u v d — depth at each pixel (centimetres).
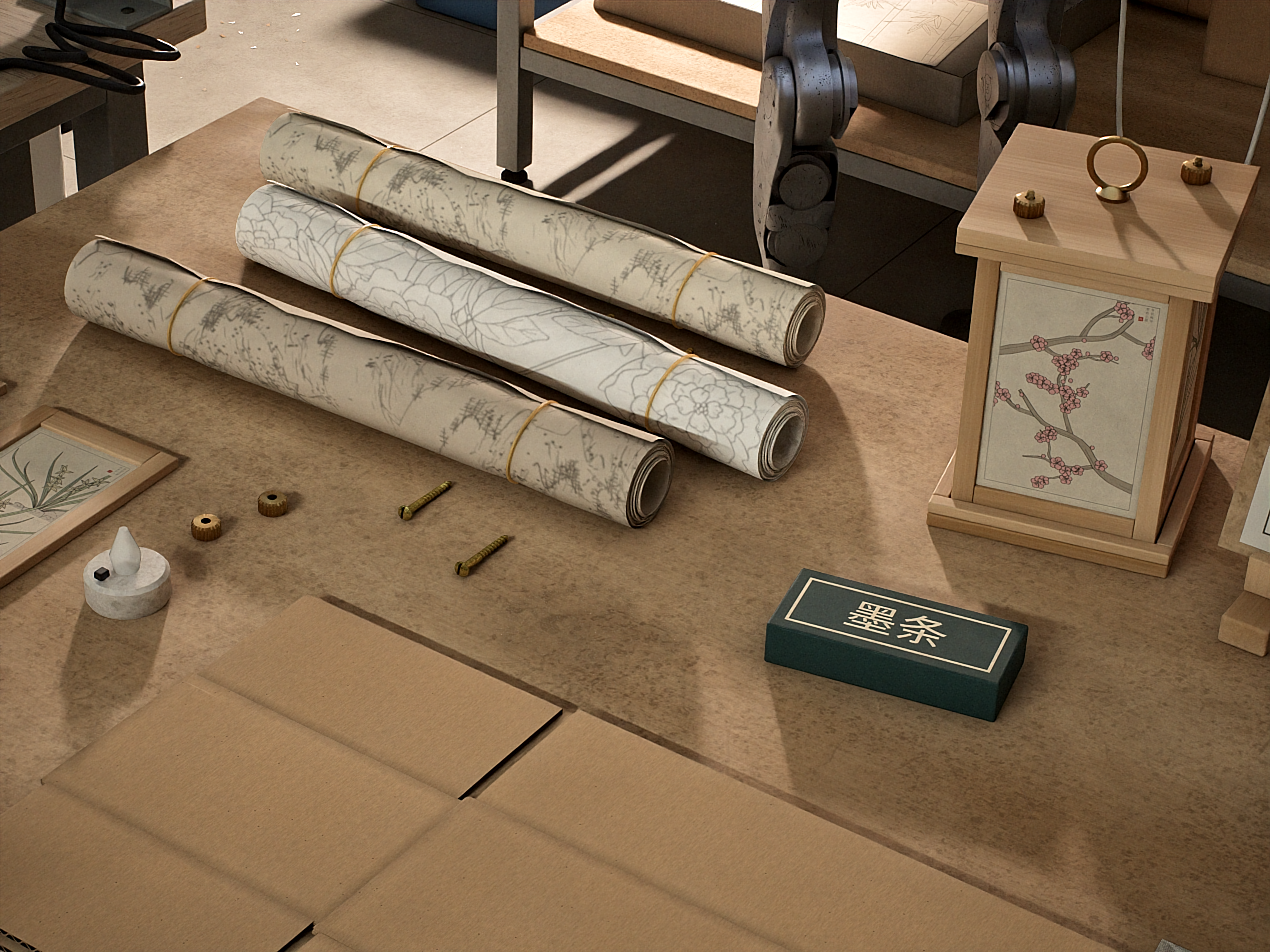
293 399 145.9
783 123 272.6
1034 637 130.4
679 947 110.8
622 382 142.3
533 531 136.4
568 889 113.5
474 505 138.1
